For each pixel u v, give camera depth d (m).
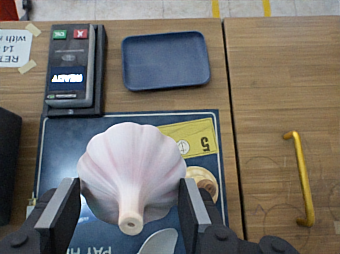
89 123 0.454
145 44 0.493
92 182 0.116
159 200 0.120
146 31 0.507
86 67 0.430
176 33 0.488
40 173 0.429
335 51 0.504
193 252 0.096
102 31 0.480
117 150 0.115
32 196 0.413
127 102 0.466
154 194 0.116
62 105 0.427
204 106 0.468
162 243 0.384
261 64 0.493
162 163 0.119
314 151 0.450
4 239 0.077
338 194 0.431
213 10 1.612
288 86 0.482
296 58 0.498
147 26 0.510
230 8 1.620
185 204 0.110
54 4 1.599
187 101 0.469
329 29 0.517
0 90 0.467
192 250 0.095
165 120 0.458
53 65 0.430
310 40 0.509
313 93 0.479
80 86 0.420
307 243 0.410
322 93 0.480
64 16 1.578
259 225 0.415
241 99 0.473
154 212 0.122
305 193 0.391
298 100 0.475
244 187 0.431
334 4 1.646
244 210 0.423
